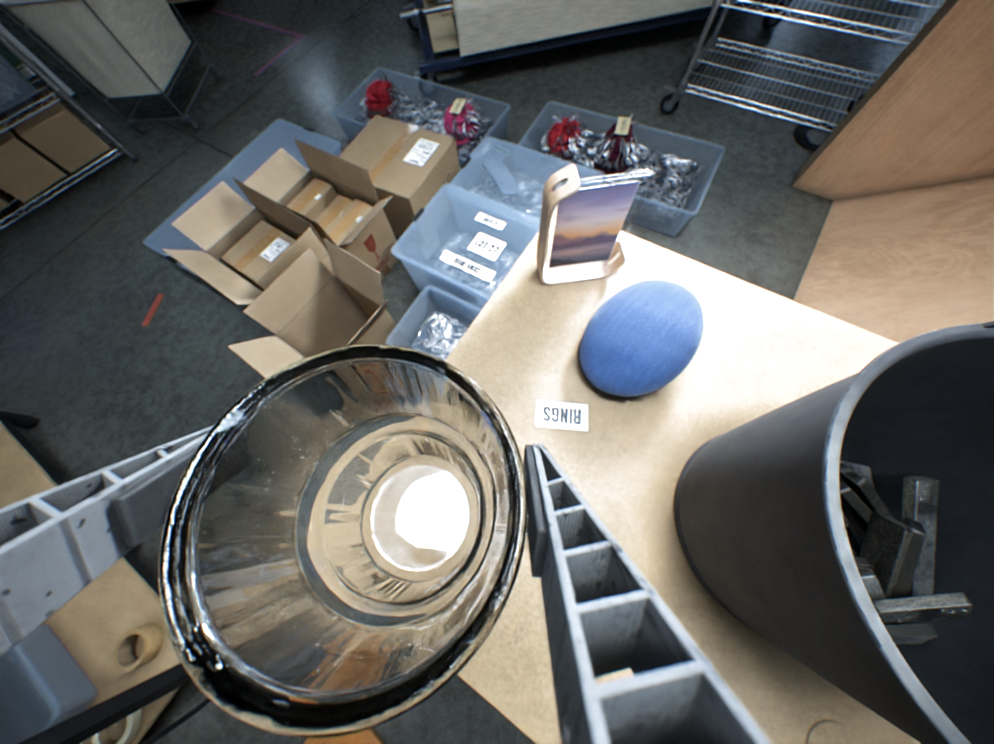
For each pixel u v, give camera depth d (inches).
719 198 66.28
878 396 13.27
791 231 62.34
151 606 42.36
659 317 18.01
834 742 14.09
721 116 74.24
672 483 18.08
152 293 68.45
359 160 60.55
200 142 84.63
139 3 72.78
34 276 72.56
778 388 19.44
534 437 19.49
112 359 63.48
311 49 95.83
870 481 15.85
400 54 91.71
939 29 43.47
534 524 2.69
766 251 61.22
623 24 74.76
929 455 14.02
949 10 42.16
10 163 70.89
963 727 10.22
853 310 51.22
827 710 14.45
